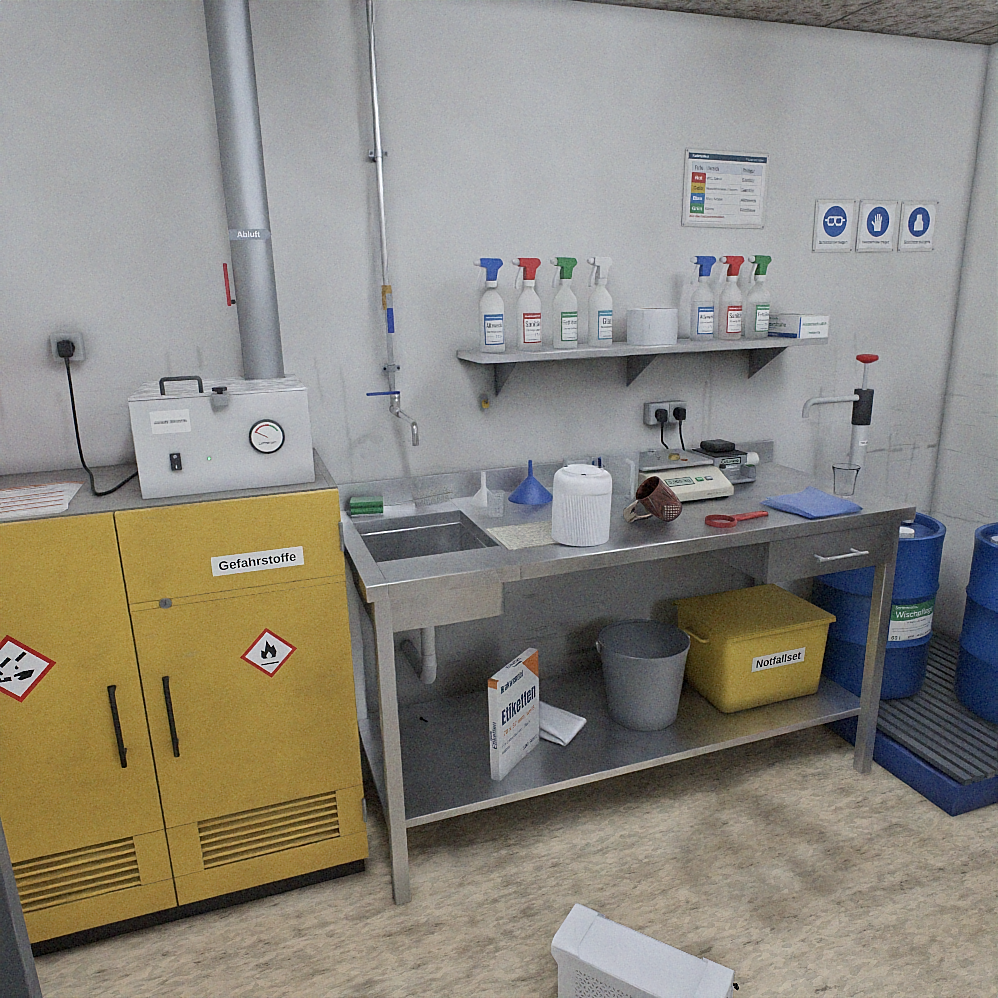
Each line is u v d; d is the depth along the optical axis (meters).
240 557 1.720
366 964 1.798
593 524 1.912
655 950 1.585
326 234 2.106
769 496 2.339
